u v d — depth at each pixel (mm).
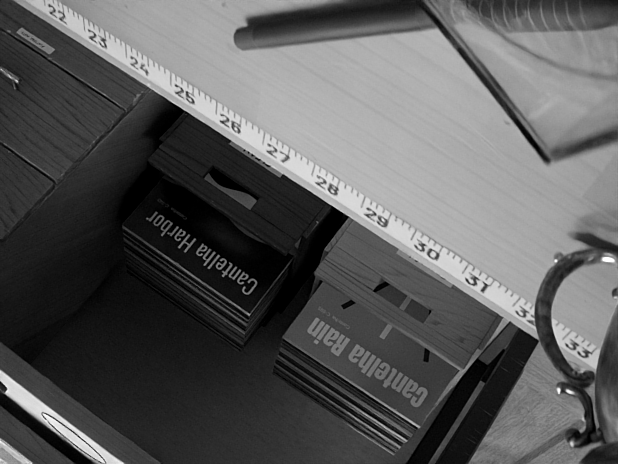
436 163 340
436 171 344
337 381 1790
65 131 1653
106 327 2179
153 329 2193
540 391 2328
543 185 313
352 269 1702
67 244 1815
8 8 1765
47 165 1617
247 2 333
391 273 1707
